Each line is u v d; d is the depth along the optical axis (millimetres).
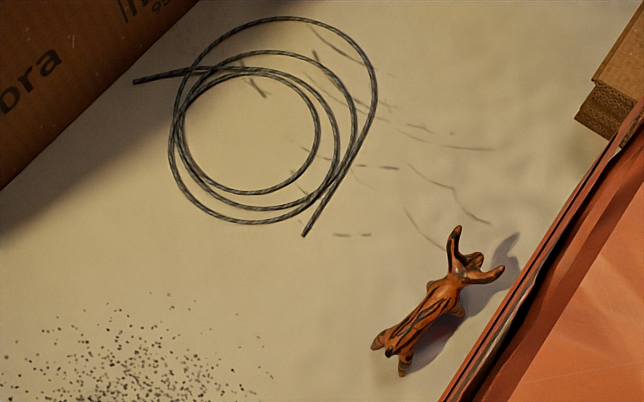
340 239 742
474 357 420
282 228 745
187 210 751
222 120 778
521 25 807
